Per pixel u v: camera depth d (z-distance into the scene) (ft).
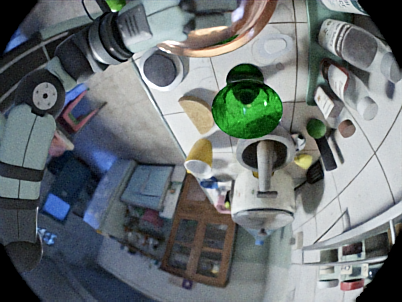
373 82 0.432
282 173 1.632
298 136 1.227
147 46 0.384
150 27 0.302
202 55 0.737
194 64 1.039
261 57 0.868
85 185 12.641
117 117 5.791
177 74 1.094
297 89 0.960
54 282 4.420
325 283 0.484
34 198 0.329
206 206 5.463
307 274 1.158
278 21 0.632
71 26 1.097
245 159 1.310
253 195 1.555
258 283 3.965
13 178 0.240
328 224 1.048
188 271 3.927
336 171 1.040
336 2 0.271
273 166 1.267
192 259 4.200
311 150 1.393
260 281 3.996
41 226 7.250
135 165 8.342
